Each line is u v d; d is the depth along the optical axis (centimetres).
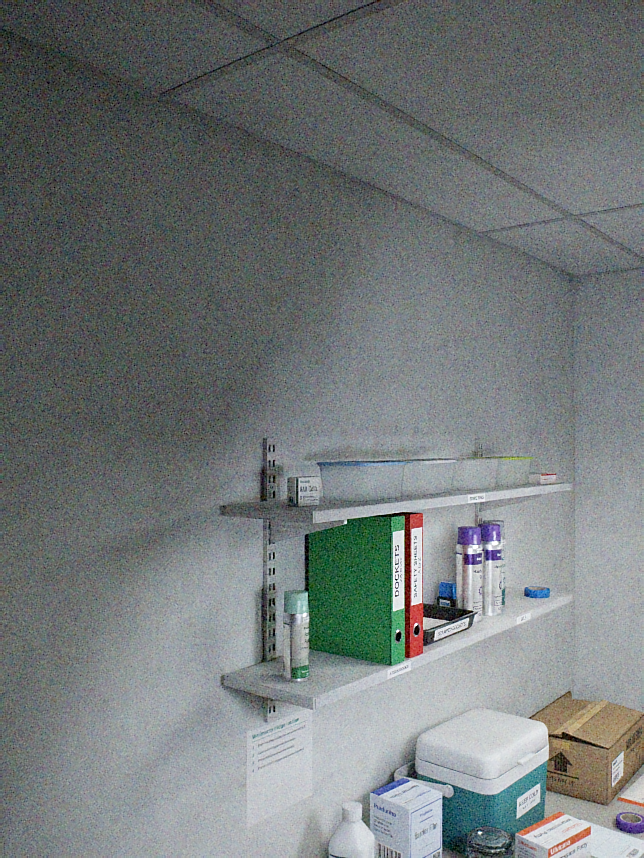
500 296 248.9
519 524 257.8
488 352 241.8
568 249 255.3
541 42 121.4
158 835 139.7
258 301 162.1
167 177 143.4
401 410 203.4
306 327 174.0
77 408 128.2
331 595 166.3
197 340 148.9
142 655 137.8
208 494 150.7
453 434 224.3
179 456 145.1
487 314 241.7
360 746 188.0
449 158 173.3
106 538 132.3
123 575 134.9
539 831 171.4
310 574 169.9
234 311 156.6
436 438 216.9
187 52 125.0
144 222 139.3
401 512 169.9
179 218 145.6
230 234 156.0
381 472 196.0
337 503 154.8
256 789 159.6
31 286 121.9
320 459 177.3
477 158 172.5
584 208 209.9
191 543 147.1
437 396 217.6
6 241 118.6
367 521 160.9
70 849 125.5
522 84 136.3
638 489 281.2
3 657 117.3
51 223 124.7
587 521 292.9
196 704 147.5
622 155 170.1
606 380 289.1
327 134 159.7
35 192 122.4
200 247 149.7
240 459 157.5
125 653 135.0
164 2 110.1
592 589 291.3
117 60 127.3
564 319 290.2
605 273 289.6
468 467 231.0
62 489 125.9
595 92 139.0
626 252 257.5
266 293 164.0
